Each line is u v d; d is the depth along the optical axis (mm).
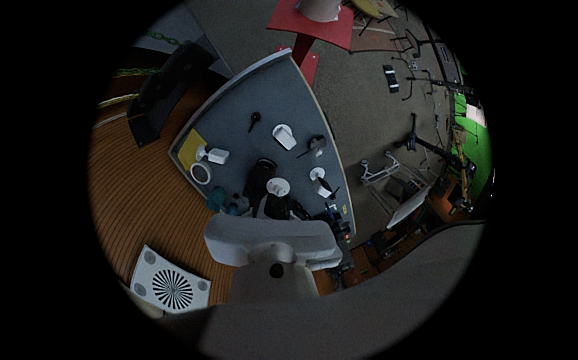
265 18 446
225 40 552
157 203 210
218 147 350
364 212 2167
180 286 112
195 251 265
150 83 79
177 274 133
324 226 178
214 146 346
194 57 116
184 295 98
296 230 162
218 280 262
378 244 2645
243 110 301
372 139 1311
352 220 652
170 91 185
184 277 146
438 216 1725
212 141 336
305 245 133
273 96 290
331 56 774
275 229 158
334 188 486
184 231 270
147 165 203
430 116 1029
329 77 915
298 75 261
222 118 304
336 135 1266
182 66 112
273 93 285
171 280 101
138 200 137
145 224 135
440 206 1818
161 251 145
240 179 423
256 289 53
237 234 135
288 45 702
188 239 268
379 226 2818
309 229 168
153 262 87
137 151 160
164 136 303
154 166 235
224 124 315
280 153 385
